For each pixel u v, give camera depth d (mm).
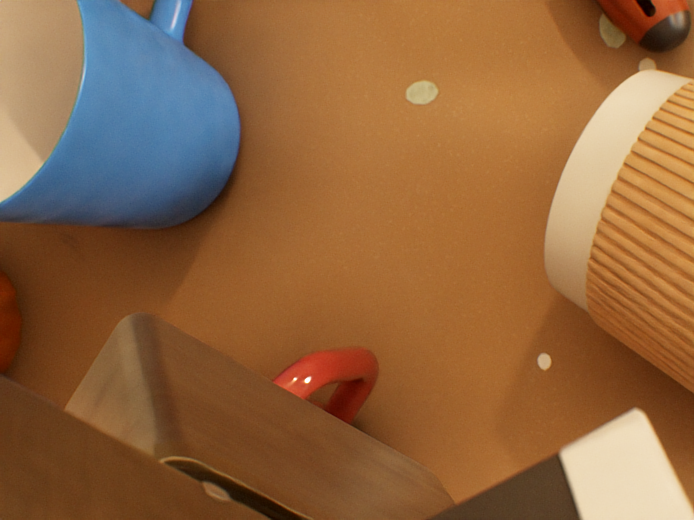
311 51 433
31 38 418
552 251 325
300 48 435
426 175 412
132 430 85
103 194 379
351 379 370
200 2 455
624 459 58
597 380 384
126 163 376
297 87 436
